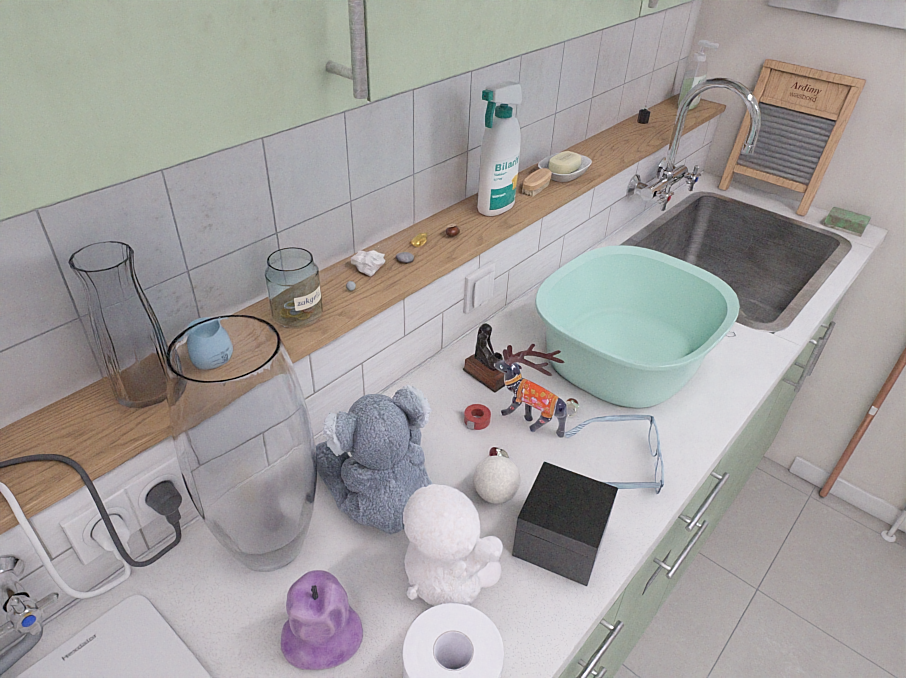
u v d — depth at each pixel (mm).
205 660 793
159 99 448
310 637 754
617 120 1694
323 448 975
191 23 442
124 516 832
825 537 2031
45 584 799
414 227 1236
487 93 1122
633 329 1334
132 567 887
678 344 1300
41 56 385
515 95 1173
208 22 451
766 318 1823
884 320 1822
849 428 2033
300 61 519
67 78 400
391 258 1147
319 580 757
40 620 755
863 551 1996
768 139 1759
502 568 903
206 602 851
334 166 1034
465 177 1306
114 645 786
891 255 1737
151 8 419
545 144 1479
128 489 821
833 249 1674
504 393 1179
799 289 1785
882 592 1890
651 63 1698
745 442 1546
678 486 1025
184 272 912
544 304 1177
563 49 1373
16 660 766
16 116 389
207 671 783
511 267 1334
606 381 1125
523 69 1297
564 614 854
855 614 1834
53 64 392
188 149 480
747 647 1750
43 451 782
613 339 1306
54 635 811
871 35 1554
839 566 1952
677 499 1005
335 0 519
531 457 1062
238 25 468
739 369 1251
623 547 935
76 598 845
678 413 1152
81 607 841
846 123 1637
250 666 789
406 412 906
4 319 756
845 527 2063
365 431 872
